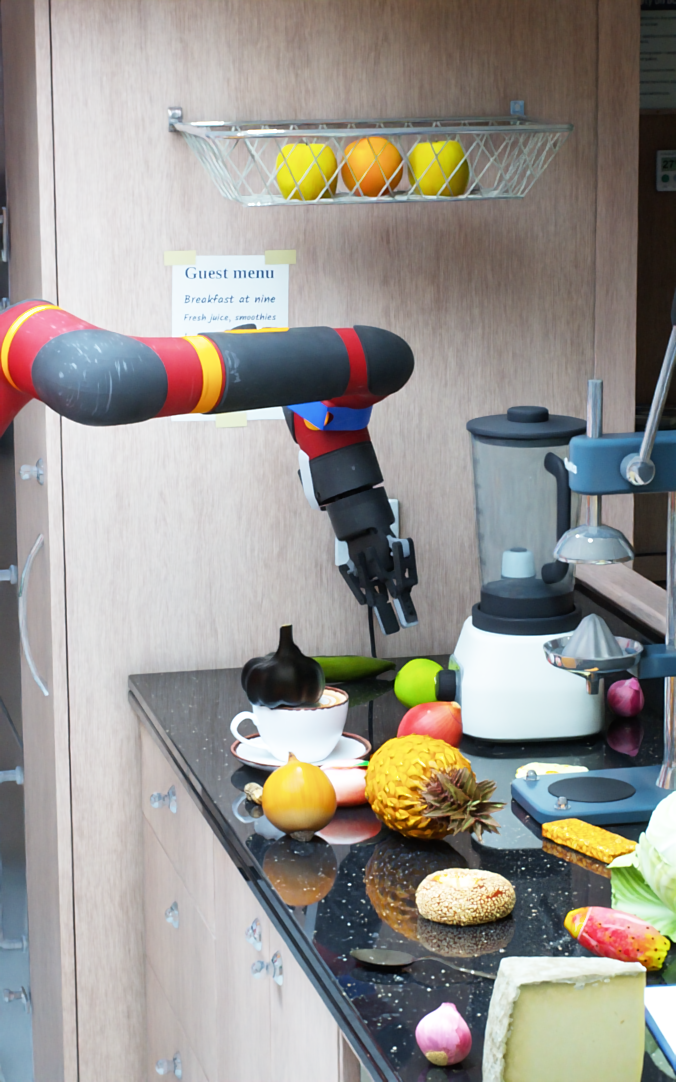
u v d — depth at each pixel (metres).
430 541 3.688
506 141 3.373
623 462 2.944
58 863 3.660
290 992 2.793
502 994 2.196
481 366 3.658
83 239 3.510
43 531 3.627
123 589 3.607
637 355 6.277
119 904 3.687
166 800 3.403
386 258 3.602
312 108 3.543
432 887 2.686
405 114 3.572
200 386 3.116
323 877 2.816
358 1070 2.598
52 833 3.702
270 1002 2.896
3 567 4.106
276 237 3.565
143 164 3.509
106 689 3.628
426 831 2.888
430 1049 2.322
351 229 3.584
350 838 2.941
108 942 3.694
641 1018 2.208
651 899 2.672
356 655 3.695
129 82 3.486
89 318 3.531
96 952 3.693
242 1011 3.050
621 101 3.627
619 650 3.000
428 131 3.336
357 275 3.598
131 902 3.690
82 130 3.484
